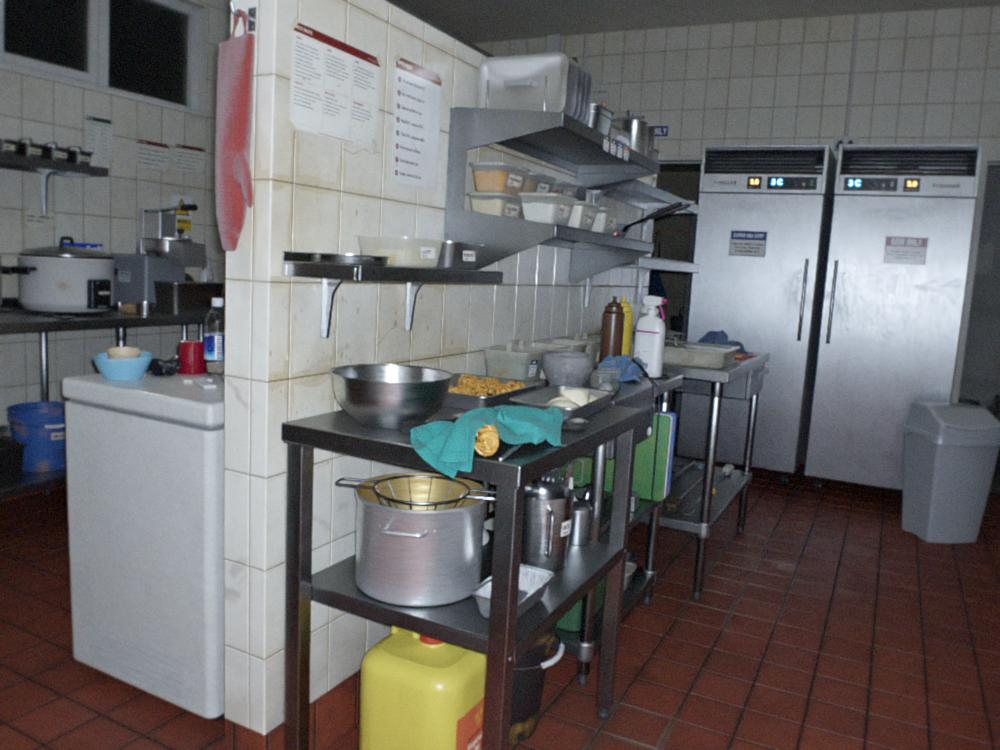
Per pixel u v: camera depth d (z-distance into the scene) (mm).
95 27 3771
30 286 3174
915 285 4110
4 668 2161
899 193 4105
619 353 2723
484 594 1606
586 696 2224
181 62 4273
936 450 3671
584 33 5651
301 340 1669
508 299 2530
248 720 1717
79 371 3844
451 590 1620
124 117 3901
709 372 2799
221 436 1839
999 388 7027
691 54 5341
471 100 2183
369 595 1633
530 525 1820
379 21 1778
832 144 4994
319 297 1705
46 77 3496
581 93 2149
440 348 2189
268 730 1708
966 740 2076
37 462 3170
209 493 1835
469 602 1642
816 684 2351
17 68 3375
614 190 3042
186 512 1869
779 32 5071
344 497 1866
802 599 2992
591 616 2249
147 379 2093
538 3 5060
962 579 3277
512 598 1425
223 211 1508
